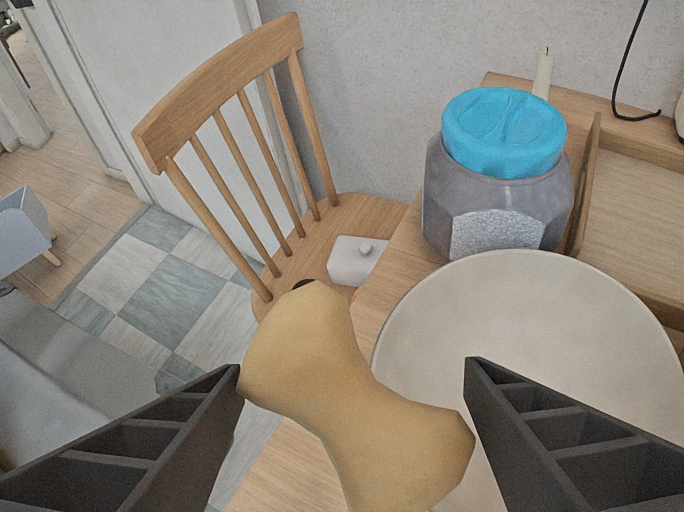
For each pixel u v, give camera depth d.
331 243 0.899
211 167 0.653
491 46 0.692
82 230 1.744
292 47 0.727
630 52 0.563
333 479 0.343
